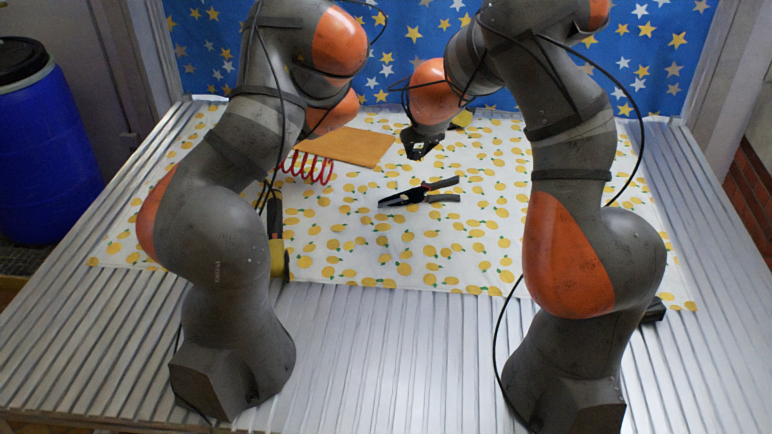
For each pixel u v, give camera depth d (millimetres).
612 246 892
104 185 2784
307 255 1519
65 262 1504
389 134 1991
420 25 1943
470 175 1799
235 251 960
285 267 1394
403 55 2036
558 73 873
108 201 1706
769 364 1247
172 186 997
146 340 1305
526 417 1126
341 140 1940
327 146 1911
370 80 2094
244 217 983
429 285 1433
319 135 1548
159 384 1215
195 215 954
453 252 1526
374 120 2066
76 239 1574
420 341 1299
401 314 1363
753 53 2171
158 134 2015
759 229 2180
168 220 963
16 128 2282
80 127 2558
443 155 1887
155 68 2656
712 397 1186
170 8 2023
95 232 1597
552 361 1047
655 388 1203
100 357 1270
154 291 1424
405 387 1206
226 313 1035
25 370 1244
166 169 1832
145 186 1762
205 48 2107
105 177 2998
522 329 1327
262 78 1029
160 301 1397
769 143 2138
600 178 901
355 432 1141
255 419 1164
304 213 1656
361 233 1587
